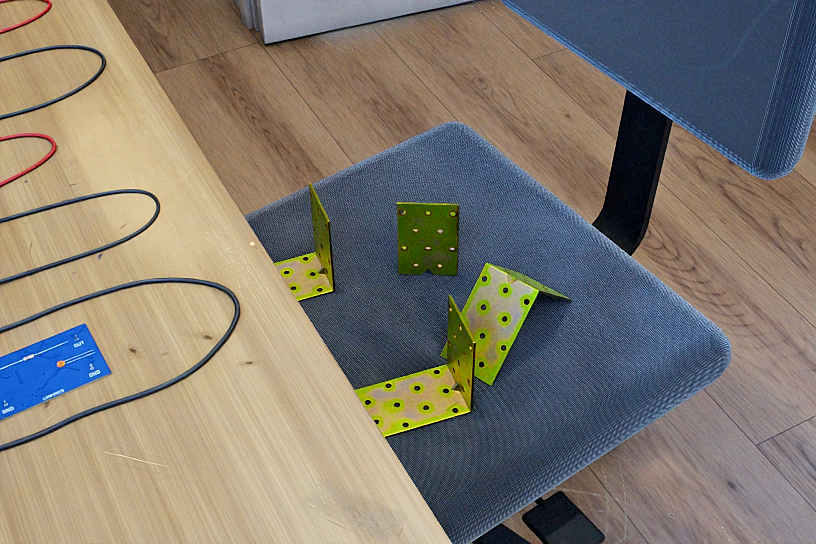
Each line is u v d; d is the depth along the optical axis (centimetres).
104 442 69.0
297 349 74.0
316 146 207.5
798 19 90.4
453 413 103.7
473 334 107.4
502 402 104.8
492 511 98.9
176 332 75.2
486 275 107.5
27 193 85.3
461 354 101.8
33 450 68.6
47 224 82.8
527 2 118.5
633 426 106.1
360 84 220.8
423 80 221.4
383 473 67.1
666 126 117.5
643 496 153.8
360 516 65.1
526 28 233.8
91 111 92.3
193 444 68.8
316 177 201.4
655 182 122.8
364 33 233.2
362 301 114.1
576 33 114.0
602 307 113.1
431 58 226.6
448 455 100.7
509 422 103.2
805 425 161.8
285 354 73.8
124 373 72.8
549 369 107.6
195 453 68.3
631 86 110.8
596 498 153.6
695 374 108.8
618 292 114.5
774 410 163.8
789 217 192.5
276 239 120.6
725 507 152.4
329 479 66.9
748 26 94.7
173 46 230.7
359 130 210.7
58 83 95.1
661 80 106.5
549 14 116.3
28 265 79.8
